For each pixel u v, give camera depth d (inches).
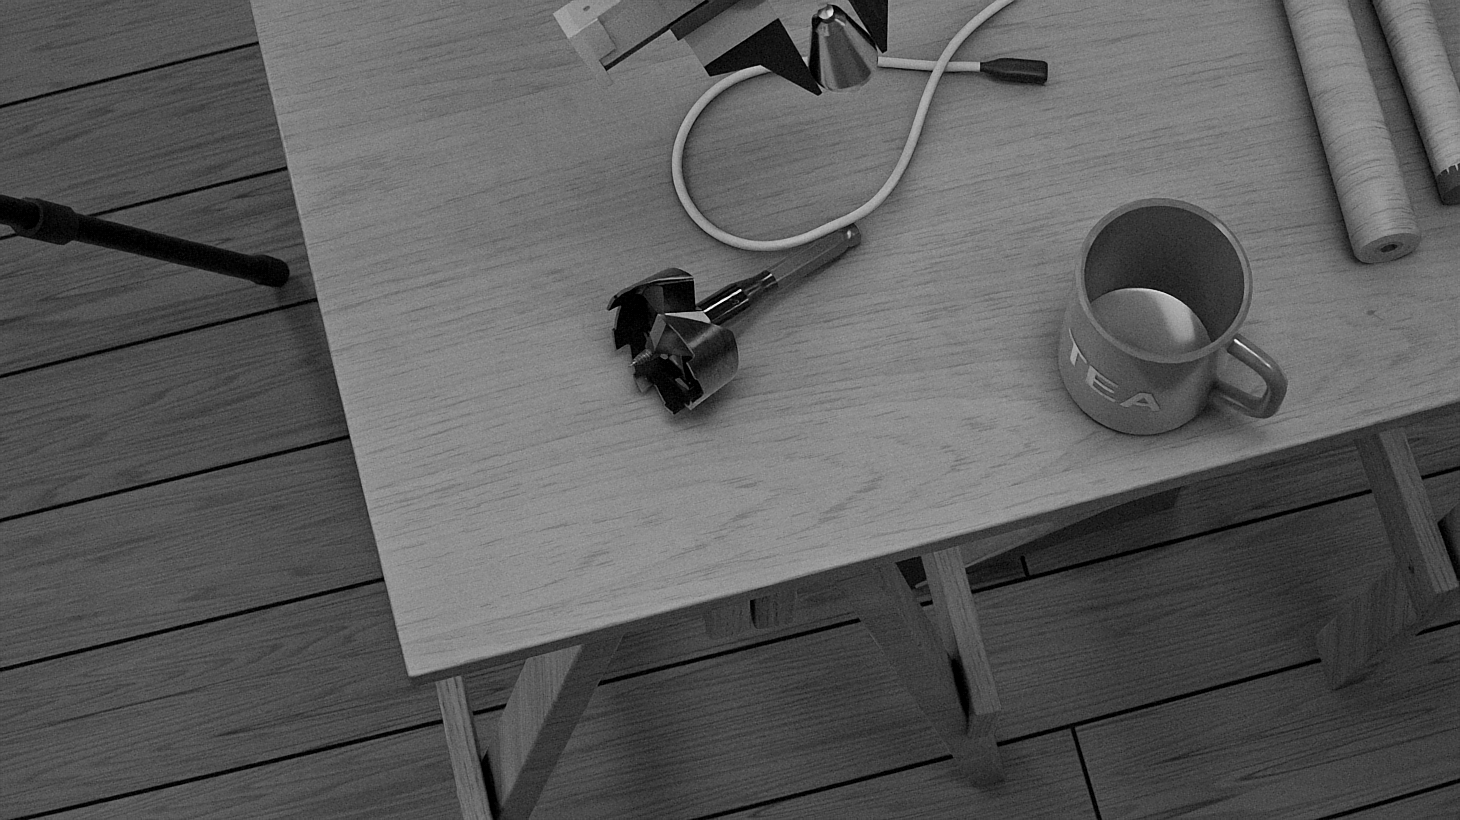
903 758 83.39
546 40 58.77
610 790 83.06
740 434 55.76
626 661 84.42
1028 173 57.71
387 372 56.21
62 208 74.99
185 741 83.53
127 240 78.41
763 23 48.43
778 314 56.64
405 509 55.23
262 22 58.95
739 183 57.63
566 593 54.64
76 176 89.95
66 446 86.76
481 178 57.67
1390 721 83.72
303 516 85.98
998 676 84.25
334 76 58.49
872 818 82.77
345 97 58.32
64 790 82.99
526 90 58.36
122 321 88.20
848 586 63.02
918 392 56.06
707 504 55.26
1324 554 85.54
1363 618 81.58
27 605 84.98
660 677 84.25
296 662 84.39
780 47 49.09
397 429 55.80
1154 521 85.92
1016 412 55.92
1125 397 54.09
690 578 54.75
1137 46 58.73
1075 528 84.79
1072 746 83.50
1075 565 85.44
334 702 83.97
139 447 86.75
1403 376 56.19
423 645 54.28
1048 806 82.88
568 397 56.03
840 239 56.60
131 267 88.84
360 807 82.87
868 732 83.67
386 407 55.96
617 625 54.50
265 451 86.70
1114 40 58.78
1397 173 56.47
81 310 88.33
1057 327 56.54
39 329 88.11
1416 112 57.58
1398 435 77.11
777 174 57.70
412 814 82.80
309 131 58.06
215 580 85.27
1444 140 56.99
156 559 85.50
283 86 58.42
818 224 57.31
